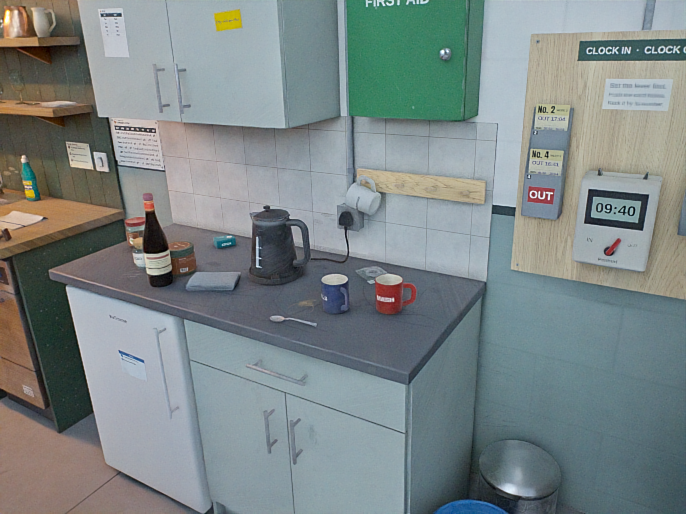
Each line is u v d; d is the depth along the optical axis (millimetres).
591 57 1443
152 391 1950
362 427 1510
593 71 1452
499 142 1654
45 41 2276
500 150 1660
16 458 2417
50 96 2631
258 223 1797
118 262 2062
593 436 1806
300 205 2094
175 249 1894
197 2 1652
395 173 1829
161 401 1942
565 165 1536
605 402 1748
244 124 1711
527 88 1547
